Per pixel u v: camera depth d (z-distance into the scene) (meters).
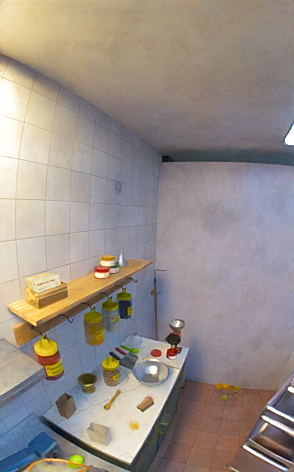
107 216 1.229
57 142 0.790
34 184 0.714
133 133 1.419
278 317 1.660
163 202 1.981
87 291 0.846
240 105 0.879
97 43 0.482
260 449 0.676
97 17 0.355
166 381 1.075
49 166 0.773
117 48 0.520
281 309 1.647
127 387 1.007
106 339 1.286
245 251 1.743
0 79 0.447
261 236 1.679
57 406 0.706
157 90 0.827
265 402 1.529
